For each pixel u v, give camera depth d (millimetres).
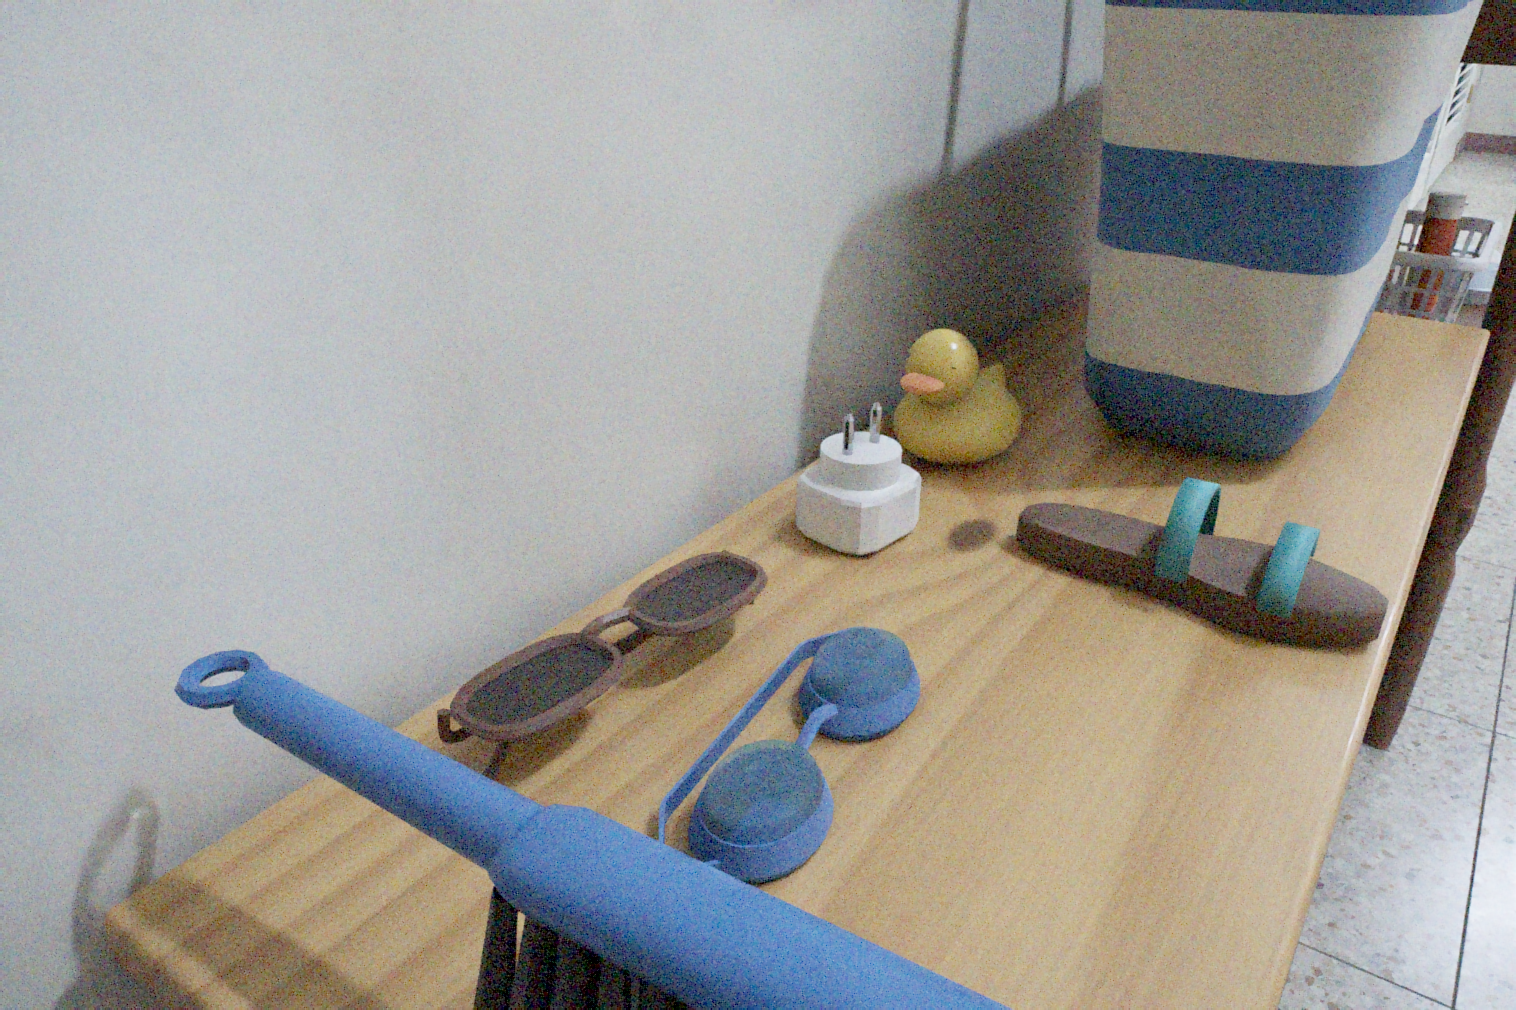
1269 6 471
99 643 304
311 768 377
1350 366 731
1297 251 509
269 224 313
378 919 309
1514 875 953
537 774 363
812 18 506
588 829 245
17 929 305
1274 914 314
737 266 507
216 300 306
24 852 301
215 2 285
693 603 415
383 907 312
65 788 306
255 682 288
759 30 475
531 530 438
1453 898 929
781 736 382
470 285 379
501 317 395
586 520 465
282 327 325
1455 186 3788
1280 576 428
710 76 456
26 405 273
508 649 445
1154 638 439
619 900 226
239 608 337
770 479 583
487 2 355
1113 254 556
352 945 300
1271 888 322
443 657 416
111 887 326
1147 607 460
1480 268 1261
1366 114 476
